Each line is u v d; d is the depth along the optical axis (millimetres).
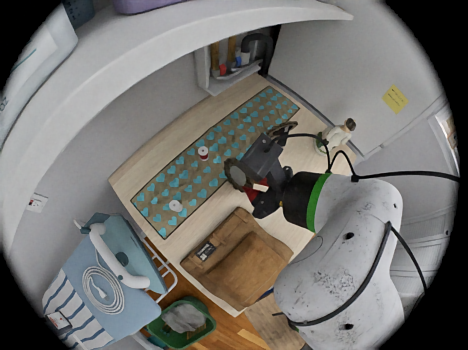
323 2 151
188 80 460
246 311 491
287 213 258
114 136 393
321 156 531
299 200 235
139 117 423
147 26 59
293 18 100
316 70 456
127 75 58
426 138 477
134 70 59
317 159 526
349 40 276
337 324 63
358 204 139
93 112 57
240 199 473
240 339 941
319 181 221
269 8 76
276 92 618
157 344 859
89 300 323
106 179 476
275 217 459
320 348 68
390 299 54
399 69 202
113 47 52
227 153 515
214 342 923
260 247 385
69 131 51
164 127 548
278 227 450
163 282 394
